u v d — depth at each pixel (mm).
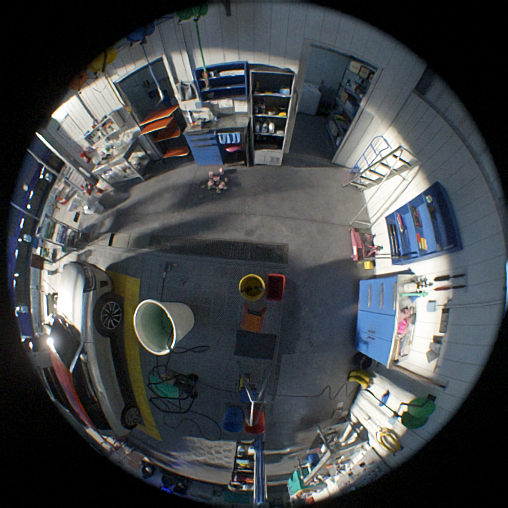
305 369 1726
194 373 1691
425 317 876
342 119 2165
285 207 2272
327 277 2033
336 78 1841
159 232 2179
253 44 537
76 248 2011
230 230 2182
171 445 1052
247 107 1553
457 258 544
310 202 2301
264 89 1179
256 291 1987
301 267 2066
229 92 1268
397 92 562
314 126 2865
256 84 1064
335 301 1954
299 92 1268
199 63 743
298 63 771
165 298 1946
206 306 1938
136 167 2146
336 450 624
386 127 1261
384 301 1334
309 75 2007
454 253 589
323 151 2617
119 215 2279
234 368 1737
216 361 1755
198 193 2335
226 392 1651
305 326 1881
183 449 1057
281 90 1097
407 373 801
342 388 1600
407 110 686
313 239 2159
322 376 1684
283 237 2162
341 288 1995
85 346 852
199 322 1884
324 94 2297
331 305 1942
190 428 1340
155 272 2031
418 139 773
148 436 1037
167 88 2200
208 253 2107
